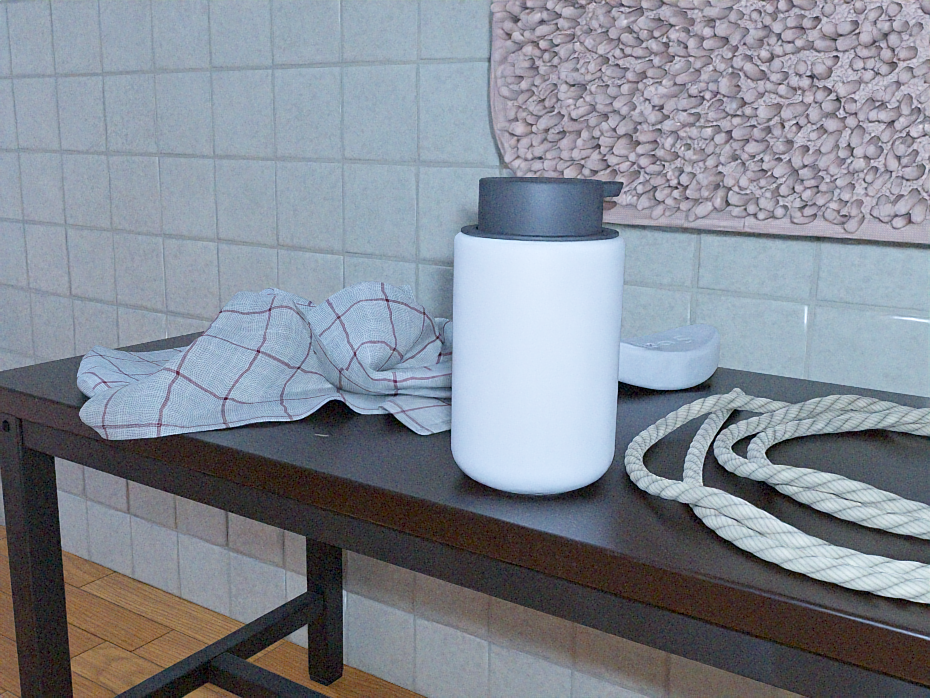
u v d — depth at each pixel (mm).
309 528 472
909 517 380
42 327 1133
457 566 424
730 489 431
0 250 1154
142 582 1111
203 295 966
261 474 466
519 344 396
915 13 504
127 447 523
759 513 365
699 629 363
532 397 400
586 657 782
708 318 676
